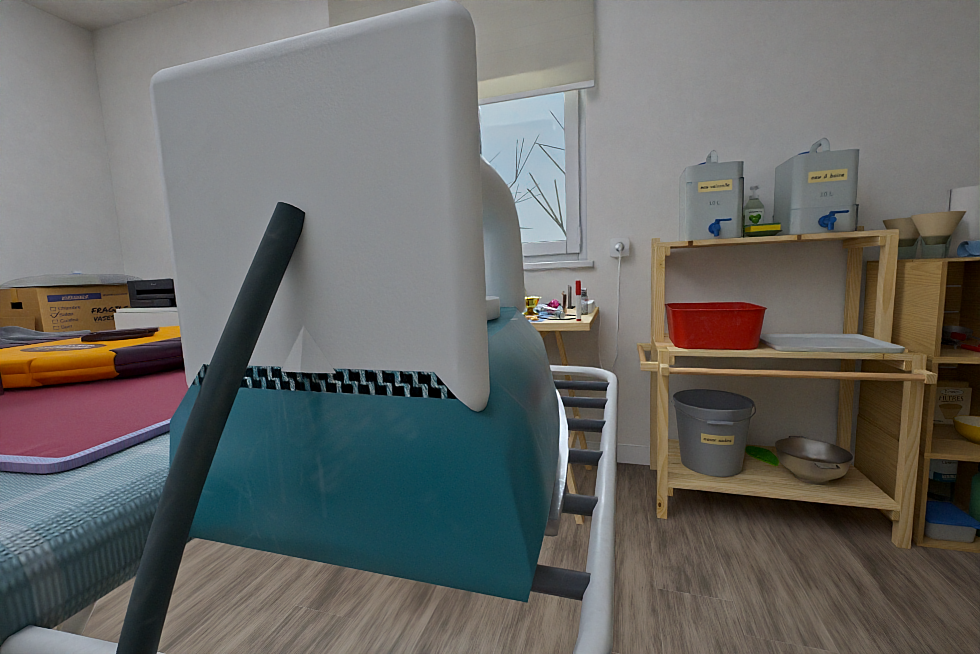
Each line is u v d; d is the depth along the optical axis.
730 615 1.119
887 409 1.507
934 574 1.234
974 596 1.149
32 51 2.405
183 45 2.474
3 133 2.292
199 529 0.127
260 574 1.349
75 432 0.178
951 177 1.543
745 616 1.114
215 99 0.104
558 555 1.381
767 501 1.644
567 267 1.959
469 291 0.092
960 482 1.562
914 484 1.318
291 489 0.113
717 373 1.393
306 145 0.098
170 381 0.266
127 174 2.731
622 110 1.835
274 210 0.099
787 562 1.307
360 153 0.094
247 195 0.105
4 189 2.295
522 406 0.119
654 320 1.670
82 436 0.173
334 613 1.179
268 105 0.100
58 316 2.211
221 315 0.112
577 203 1.998
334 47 0.093
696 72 1.736
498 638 1.077
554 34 1.832
